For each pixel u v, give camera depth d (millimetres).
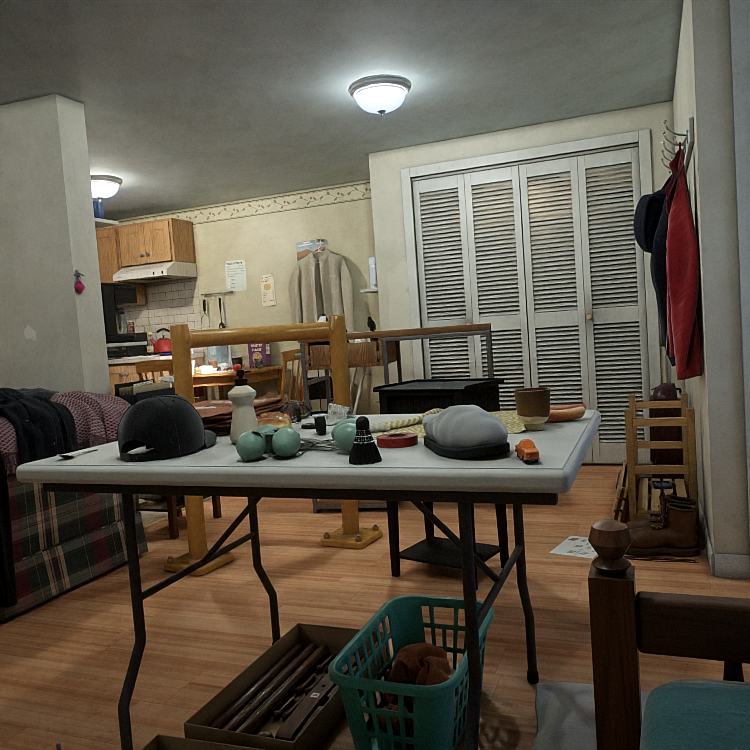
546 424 1614
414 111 4066
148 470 1430
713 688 847
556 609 2359
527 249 4625
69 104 3473
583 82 3771
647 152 4273
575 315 4549
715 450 2520
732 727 768
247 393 1627
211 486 1434
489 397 2692
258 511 3997
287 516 3839
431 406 2629
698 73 2438
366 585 2708
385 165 4916
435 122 4314
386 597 2572
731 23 2374
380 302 5017
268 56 3125
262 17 2743
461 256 4795
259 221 6208
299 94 3644
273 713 1793
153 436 1486
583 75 3662
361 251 5873
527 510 3615
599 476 4264
